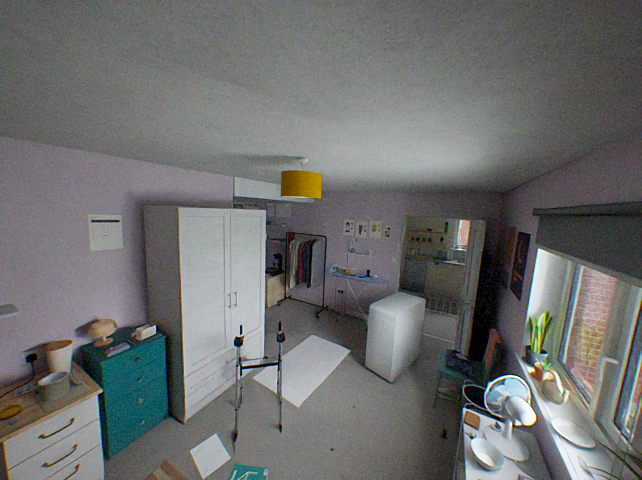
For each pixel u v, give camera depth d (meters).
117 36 0.508
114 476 1.701
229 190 2.945
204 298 2.161
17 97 0.854
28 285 1.603
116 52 0.564
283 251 5.185
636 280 0.773
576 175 1.302
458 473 1.493
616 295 1.151
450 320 4.491
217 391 2.391
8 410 1.325
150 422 2.027
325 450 1.957
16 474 1.293
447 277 5.601
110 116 1.004
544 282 1.737
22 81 0.731
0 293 1.506
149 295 2.228
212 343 2.288
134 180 2.068
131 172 2.043
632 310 1.074
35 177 1.582
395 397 2.555
